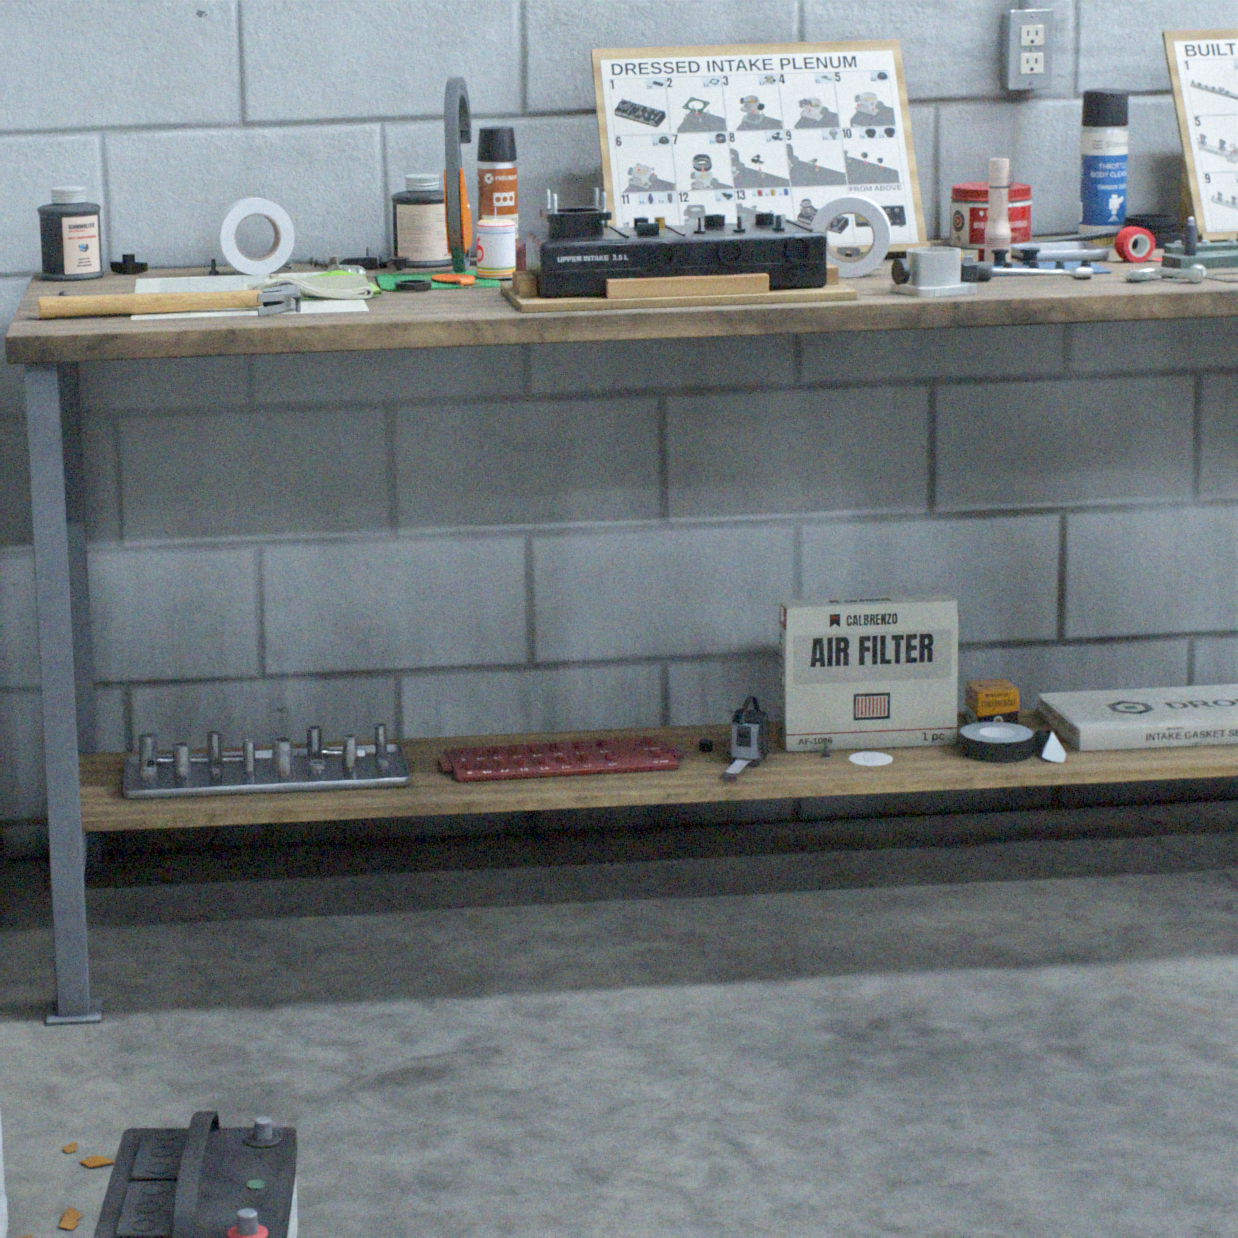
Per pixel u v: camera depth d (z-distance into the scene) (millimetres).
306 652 3958
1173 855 3867
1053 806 4080
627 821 4040
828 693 3768
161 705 3959
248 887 3849
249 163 3817
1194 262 3459
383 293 3469
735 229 3302
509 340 3229
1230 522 4012
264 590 3936
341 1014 3380
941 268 3290
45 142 3793
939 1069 3164
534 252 3322
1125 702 3865
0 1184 2839
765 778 3667
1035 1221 2785
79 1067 3243
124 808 3621
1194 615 4036
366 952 3587
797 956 3527
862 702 3773
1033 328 3937
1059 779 3657
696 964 3510
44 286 3651
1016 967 3467
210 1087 3174
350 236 3846
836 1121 3033
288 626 3949
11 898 3833
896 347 3928
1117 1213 2797
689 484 3947
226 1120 3083
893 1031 3277
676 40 3823
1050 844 3929
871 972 3465
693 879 3828
